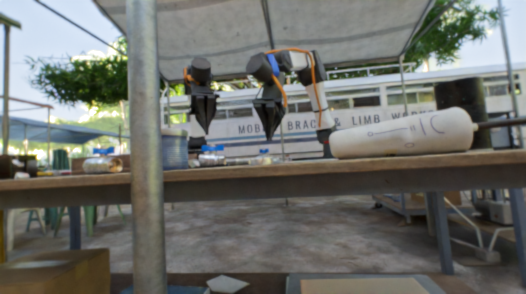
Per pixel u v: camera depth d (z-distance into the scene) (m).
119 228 2.951
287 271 1.526
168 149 0.487
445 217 0.898
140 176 0.313
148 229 0.310
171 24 3.001
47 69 6.717
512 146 3.069
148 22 0.338
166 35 3.168
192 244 2.172
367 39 3.338
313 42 3.350
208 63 0.674
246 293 0.842
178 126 5.449
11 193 0.496
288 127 5.129
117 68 6.274
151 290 0.304
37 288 0.635
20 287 0.635
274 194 0.427
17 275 0.691
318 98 0.856
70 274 0.718
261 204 4.058
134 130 0.319
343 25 3.059
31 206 0.488
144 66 0.328
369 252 1.750
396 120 0.483
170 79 4.180
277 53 0.644
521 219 1.188
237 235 2.364
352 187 0.411
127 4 0.338
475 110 0.543
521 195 1.196
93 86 6.632
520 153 0.348
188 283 0.940
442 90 0.586
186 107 7.127
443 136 0.437
